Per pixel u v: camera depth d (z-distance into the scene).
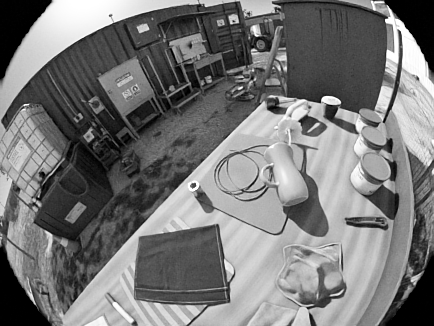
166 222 0.393
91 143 2.399
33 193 0.962
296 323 0.141
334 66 0.591
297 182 0.283
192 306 0.224
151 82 2.847
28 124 0.752
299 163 0.400
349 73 0.550
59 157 1.255
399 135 0.249
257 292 0.223
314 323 0.136
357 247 0.204
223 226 0.345
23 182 0.802
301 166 0.391
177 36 2.838
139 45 2.201
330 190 0.318
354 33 0.358
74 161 1.414
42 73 1.032
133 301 0.239
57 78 1.365
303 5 0.423
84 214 1.540
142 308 0.225
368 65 0.425
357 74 0.515
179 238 0.344
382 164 0.227
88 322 0.161
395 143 0.274
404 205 0.160
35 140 0.899
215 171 0.472
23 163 0.769
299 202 0.310
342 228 0.247
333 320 0.121
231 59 4.262
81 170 1.395
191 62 3.089
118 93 2.151
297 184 0.281
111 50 1.948
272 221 0.315
